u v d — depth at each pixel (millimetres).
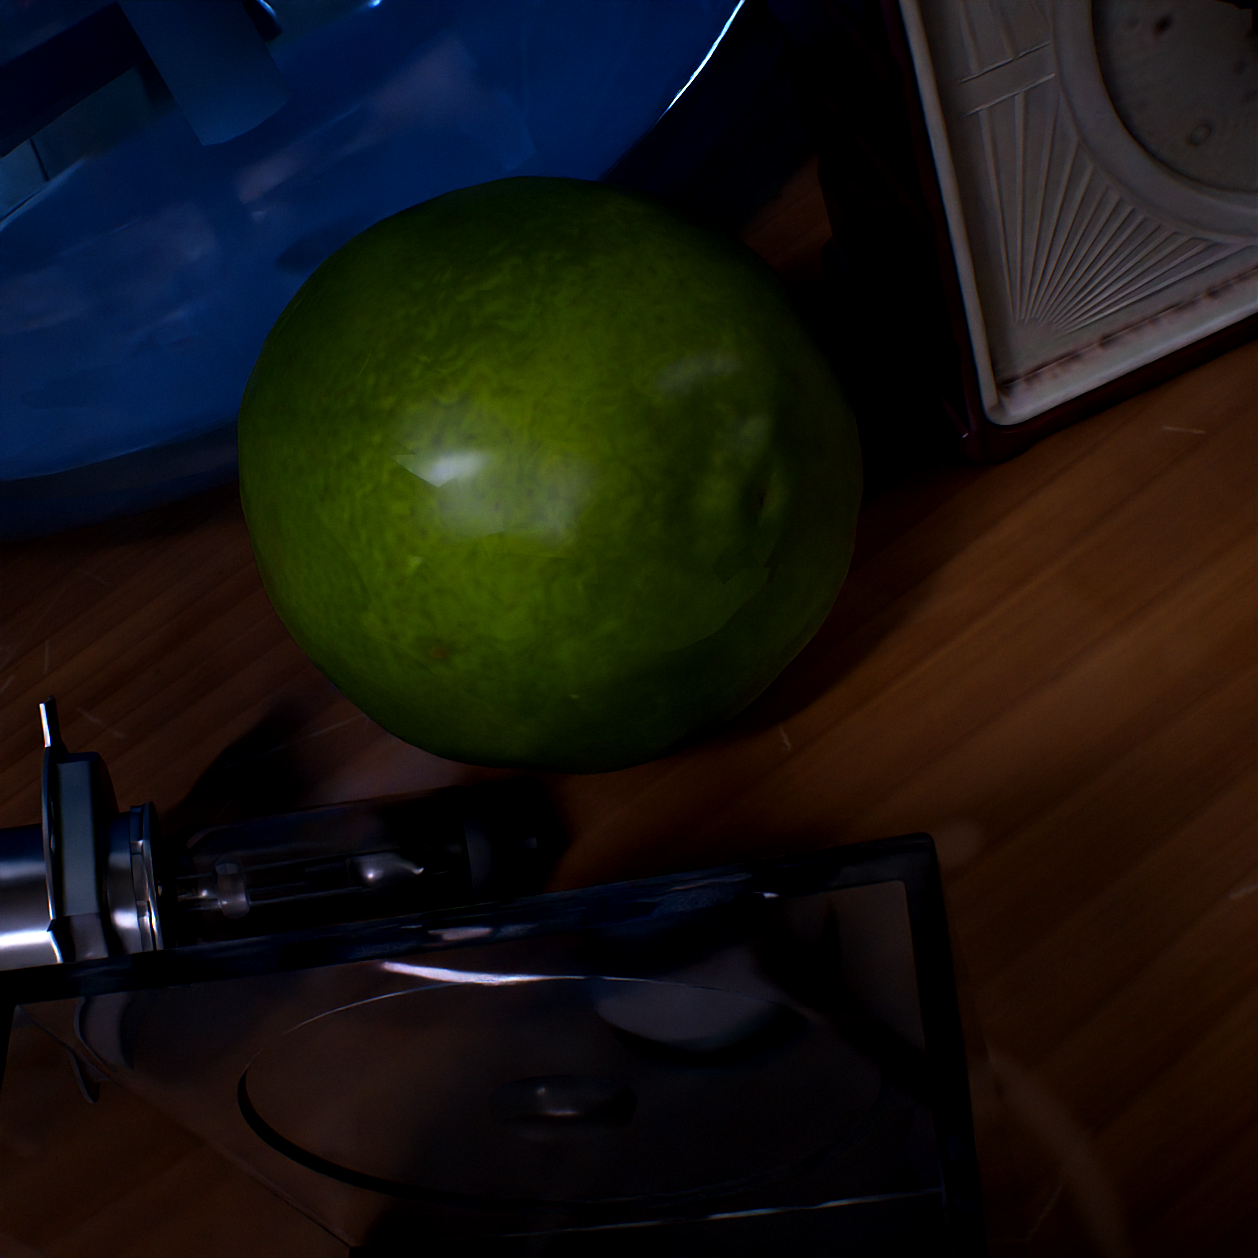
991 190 194
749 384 173
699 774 214
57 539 289
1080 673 200
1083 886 185
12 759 263
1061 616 206
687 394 170
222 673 256
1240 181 206
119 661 266
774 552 176
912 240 200
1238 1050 167
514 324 170
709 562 173
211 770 246
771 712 215
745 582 176
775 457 174
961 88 183
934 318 211
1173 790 187
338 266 189
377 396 174
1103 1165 166
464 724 184
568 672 175
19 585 286
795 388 177
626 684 176
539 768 196
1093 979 178
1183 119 197
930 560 218
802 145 274
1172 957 176
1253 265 212
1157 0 183
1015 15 177
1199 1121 165
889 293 226
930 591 216
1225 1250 156
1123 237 204
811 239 261
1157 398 218
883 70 178
